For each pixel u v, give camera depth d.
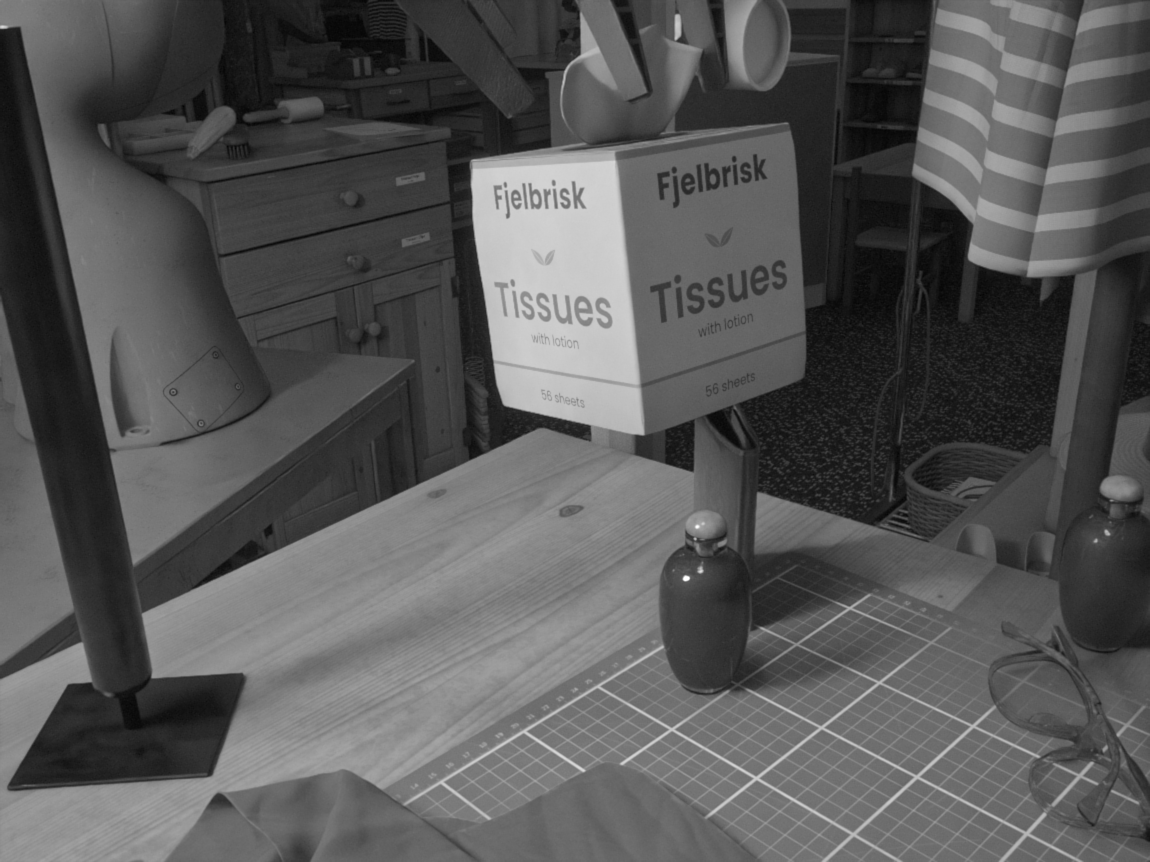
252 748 0.541
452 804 0.497
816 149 4.041
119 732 0.552
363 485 2.623
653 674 0.582
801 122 3.967
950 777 0.503
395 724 0.554
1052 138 0.736
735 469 0.582
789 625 0.620
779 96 3.882
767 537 0.719
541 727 0.545
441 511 0.768
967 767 0.509
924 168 0.934
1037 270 0.751
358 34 8.320
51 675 0.604
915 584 0.660
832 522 0.735
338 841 0.449
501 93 0.457
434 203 2.592
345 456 1.123
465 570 0.693
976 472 2.492
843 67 5.897
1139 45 0.699
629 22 0.504
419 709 0.565
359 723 0.556
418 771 0.518
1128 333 0.930
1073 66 0.711
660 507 0.763
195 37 1.007
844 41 6.100
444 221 2.629
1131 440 1.408
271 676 0.596
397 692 0.579
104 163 0.994
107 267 1.006
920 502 2.310
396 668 0.599
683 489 0.788
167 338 1.041
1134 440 1.406
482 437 2.902
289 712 0.566
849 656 0.591
